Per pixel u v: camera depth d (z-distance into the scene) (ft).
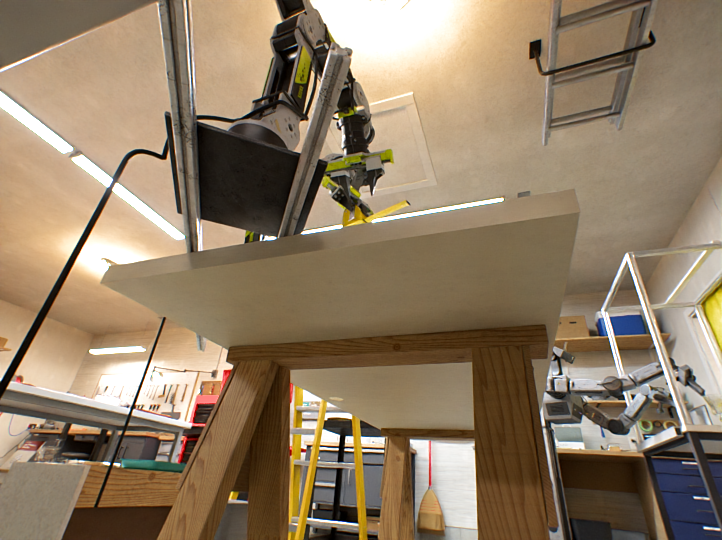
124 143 9.782
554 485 7.757
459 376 3.352
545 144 7.961
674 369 6.984
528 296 1.973
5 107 8.898
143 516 3.303
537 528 1.608
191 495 2.270
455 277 1.857
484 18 6.650
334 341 2.739
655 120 8.146
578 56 7.101
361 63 7.501
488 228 1.505
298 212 1.690
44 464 2.974
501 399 2.055
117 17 0.773
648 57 7.047
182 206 1.710
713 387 10.230
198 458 2.443
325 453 13.845
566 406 8.050
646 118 8.117
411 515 6.028
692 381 6.695
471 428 5.765
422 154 9.332
